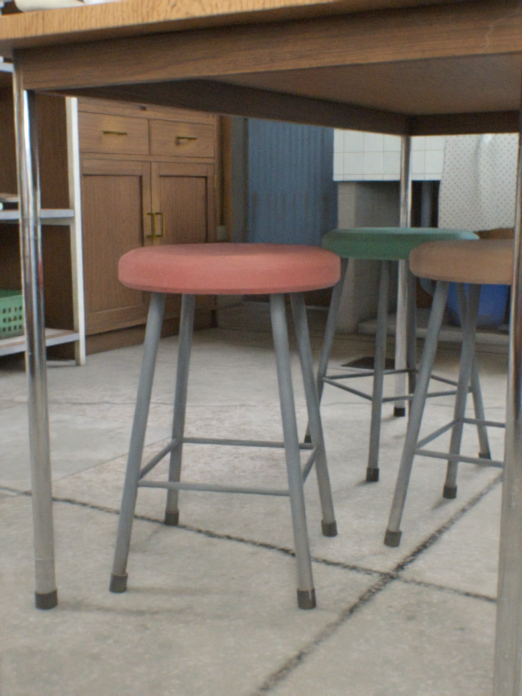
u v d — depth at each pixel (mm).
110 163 2943
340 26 851
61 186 2805
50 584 1172
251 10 836
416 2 798
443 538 1410
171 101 1301
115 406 2268
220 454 1858
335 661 1044
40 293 1111
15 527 1459
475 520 1486
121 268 1202
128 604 1188
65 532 1437
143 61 971
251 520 1489
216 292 1117
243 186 4303
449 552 1355
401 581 1257
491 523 1472
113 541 1400
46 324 2923
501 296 3231
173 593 1220
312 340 3241
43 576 1167
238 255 1128
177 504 1465
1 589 1234
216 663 1040
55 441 1954
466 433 2011
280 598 1205
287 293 4287
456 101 1715
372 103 1752
